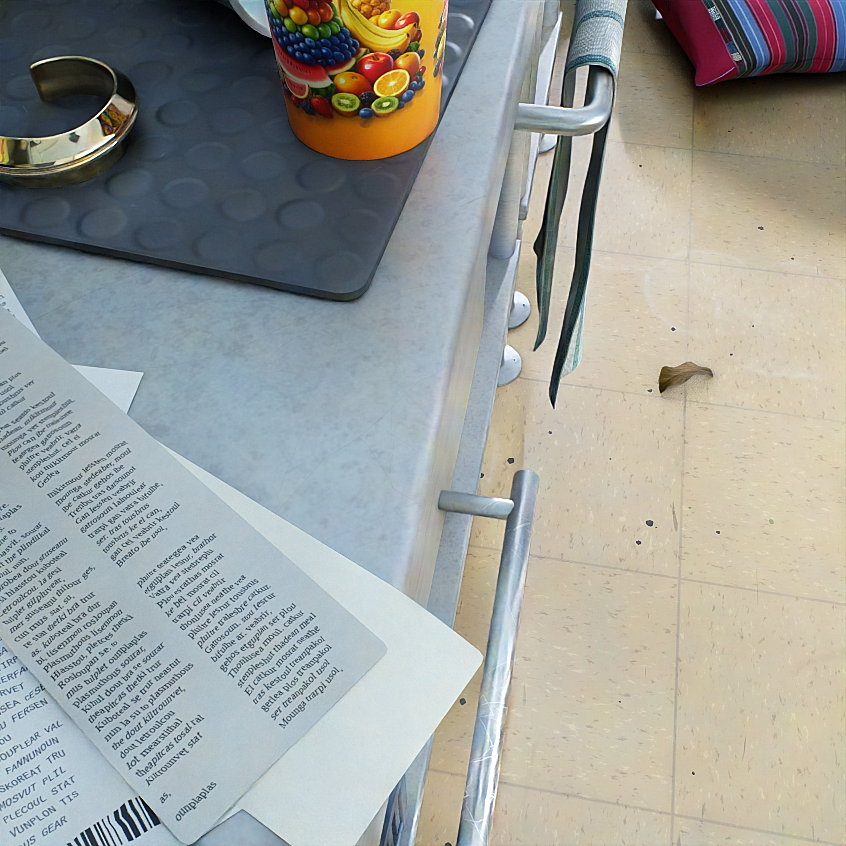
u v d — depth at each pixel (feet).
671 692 3.936
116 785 0.831
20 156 1.232
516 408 4.818
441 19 1.215
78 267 1.215
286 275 1.182
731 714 3.880
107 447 1.038
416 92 1.255
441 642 0.919
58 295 1.186
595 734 3.835
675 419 4.769
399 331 1.146
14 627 0.912
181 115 1.377
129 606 0.928
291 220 1.242
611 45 1.928
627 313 5.199
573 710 3.894
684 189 5.804
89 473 1.018
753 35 6.060
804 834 3.605
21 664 0.895
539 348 5.054
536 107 1.828
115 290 1.191
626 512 4.451
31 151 1.230
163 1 1.559
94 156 1.252
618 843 3.591
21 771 0.838
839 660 4.013
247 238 1.222
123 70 1.445
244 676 0.885
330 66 1.194
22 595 0.932
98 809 0.819
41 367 1.106
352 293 1.167
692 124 6.183
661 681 3.964
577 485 4.541
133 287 1.193
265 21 1.476
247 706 0.868
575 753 3.791
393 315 1.162
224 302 1.177
